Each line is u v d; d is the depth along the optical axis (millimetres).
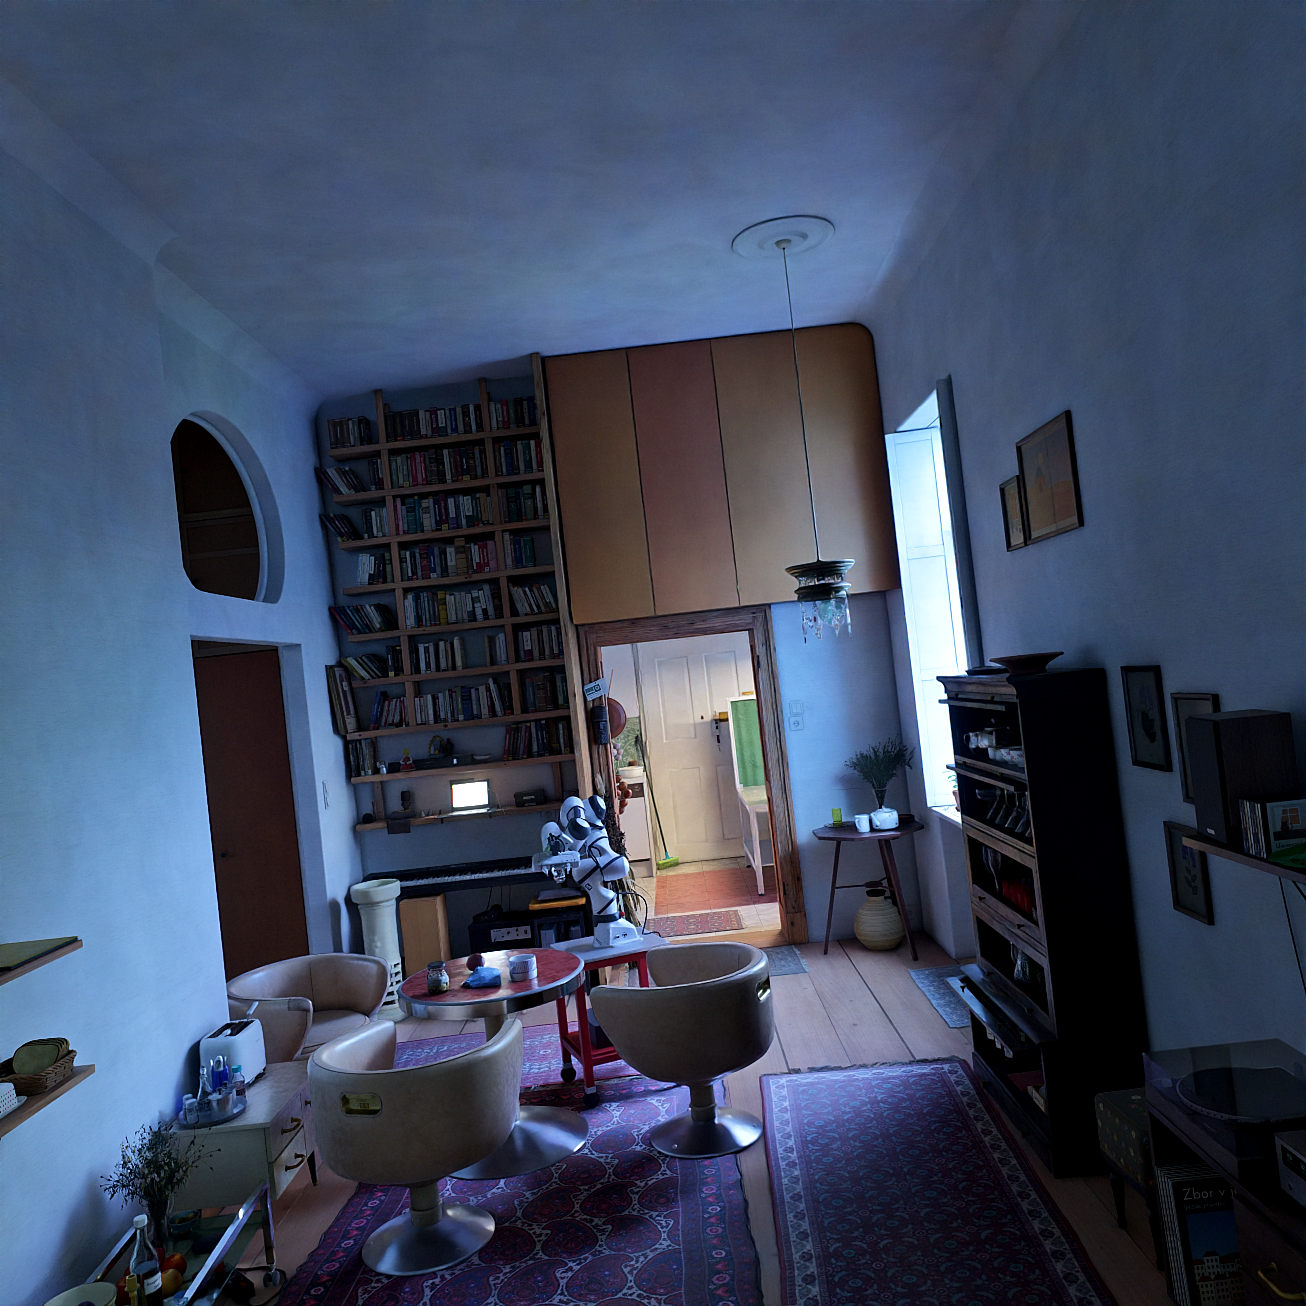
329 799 6403
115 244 4067
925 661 6166
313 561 6640
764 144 4150
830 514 6482
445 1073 3371
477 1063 3441
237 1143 3636
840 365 6497
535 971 4234
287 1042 4408
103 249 3968
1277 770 2479
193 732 4273
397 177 4091
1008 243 4085
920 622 6170
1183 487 2965
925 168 4515
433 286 5214
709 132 4010
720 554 6485
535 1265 3392
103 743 3587
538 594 6796
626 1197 3771
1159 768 3261
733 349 6506
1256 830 2370
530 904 6307
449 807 6957
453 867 6655
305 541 6528
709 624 6939
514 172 4154
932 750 6159
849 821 6874
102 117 3478
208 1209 3932
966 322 4691
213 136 3663
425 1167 3342
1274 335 2472
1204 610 2925
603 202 4501
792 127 4042
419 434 6817
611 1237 3512
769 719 6924
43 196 3589
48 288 3557
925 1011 5360
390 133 3770
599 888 4799
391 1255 3491
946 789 6147
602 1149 4178
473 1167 4083
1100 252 3316
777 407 6497
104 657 3654
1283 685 2591
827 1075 4663
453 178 4148
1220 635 2856
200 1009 4072
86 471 3671
